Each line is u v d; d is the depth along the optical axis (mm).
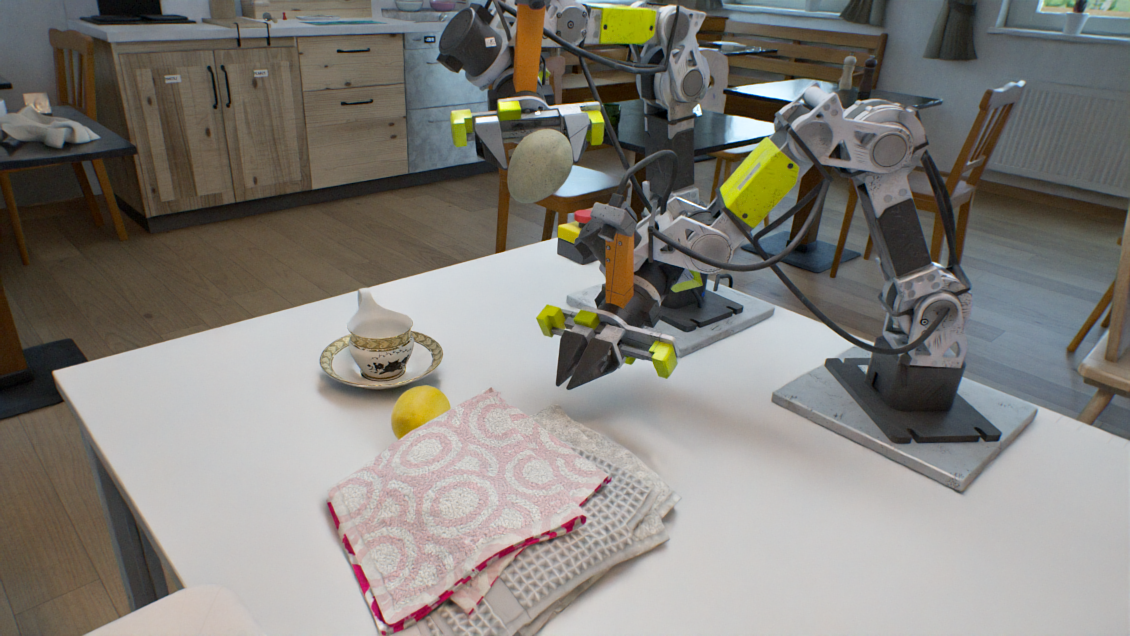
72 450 2034
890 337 888
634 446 822
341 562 649
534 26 775
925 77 4983
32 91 3501
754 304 1144
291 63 3645
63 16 3478
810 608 624
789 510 735
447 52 804
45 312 2771
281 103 3679
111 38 3096
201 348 980
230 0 3625
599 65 5886
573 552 624
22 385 2287
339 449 795
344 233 3672
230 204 3762
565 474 692
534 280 1232
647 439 835
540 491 655
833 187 4831
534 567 608
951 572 668
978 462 796
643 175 2671
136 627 250
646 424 862
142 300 2897
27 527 1763
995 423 867
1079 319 3103
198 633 249
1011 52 4586
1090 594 651
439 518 638
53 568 1653
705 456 810
